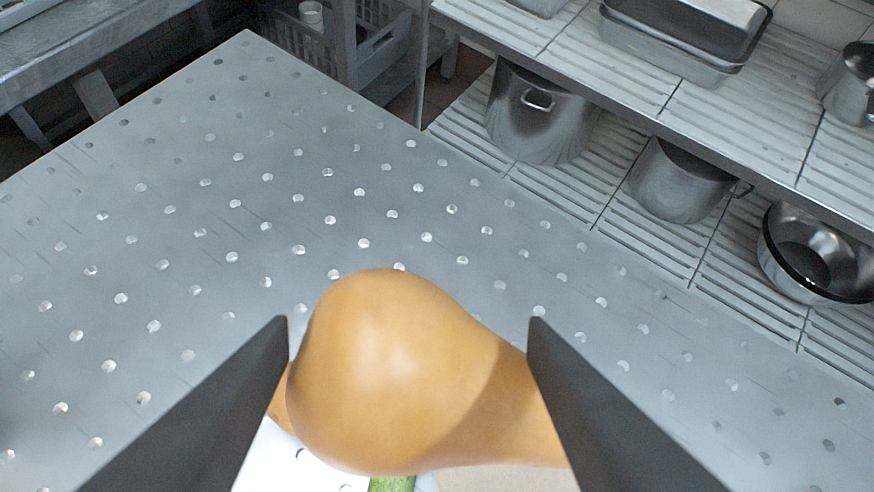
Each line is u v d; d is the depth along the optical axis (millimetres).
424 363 154
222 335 533
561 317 574
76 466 459
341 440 153
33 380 495
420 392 153
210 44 1802
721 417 527
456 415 159
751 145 1078
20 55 731
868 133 1127
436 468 169
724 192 1403
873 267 1351
